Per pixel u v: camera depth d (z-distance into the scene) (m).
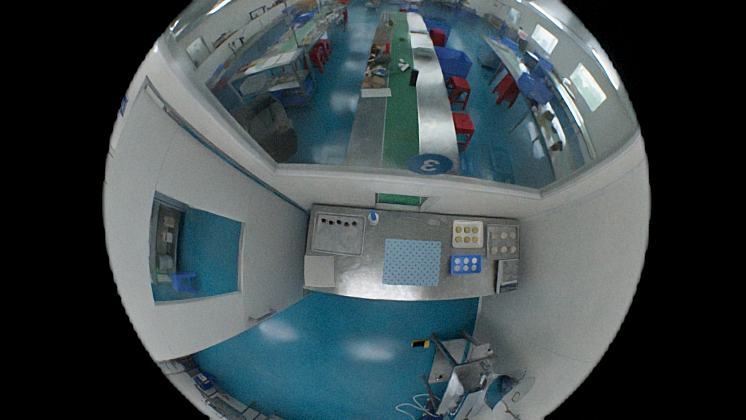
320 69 2.697
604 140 1.431
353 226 1.288
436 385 1.440
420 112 1.548
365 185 0.893
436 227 1.290
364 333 1.710
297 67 2.884
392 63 1.777
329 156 2.276
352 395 1.405
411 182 0.791
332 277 1.193
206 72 1.855
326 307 1.791
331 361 1.583
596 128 1.708
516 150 2.355
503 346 1.070
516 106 2.672
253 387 1.254
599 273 0.354
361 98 1.594
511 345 0.969
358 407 1.319
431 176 0.798
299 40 2.104
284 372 1.469
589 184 0.455
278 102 2.043
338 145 2.319
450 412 0.674
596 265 0.404
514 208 1.035
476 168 2.244
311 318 1.746
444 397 0.830
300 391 1.370
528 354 0.697
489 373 0.710
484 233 1.273
